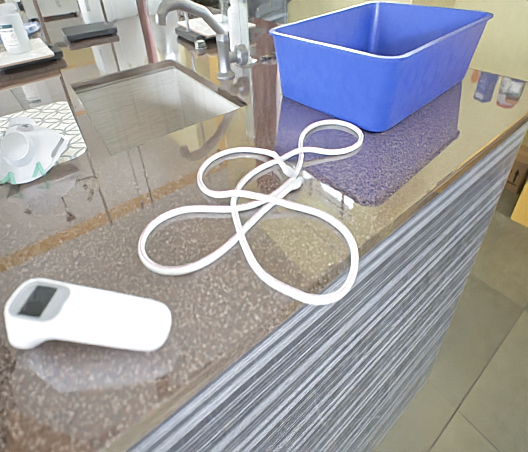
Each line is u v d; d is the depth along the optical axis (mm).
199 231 389
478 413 1099
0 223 421
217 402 334
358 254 365
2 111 725
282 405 442
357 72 519
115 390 254
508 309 1387
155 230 394
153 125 1035
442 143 515
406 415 1106
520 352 1247
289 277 329
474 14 685
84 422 238
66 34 1236
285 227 386
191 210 413
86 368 269
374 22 854
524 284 1478
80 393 254
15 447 228
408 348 792
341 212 401
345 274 409
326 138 548
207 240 376
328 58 553
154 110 1019
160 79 995
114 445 232
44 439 231
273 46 1030
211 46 1073
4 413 246
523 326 1326
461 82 710
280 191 432
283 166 460
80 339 258
